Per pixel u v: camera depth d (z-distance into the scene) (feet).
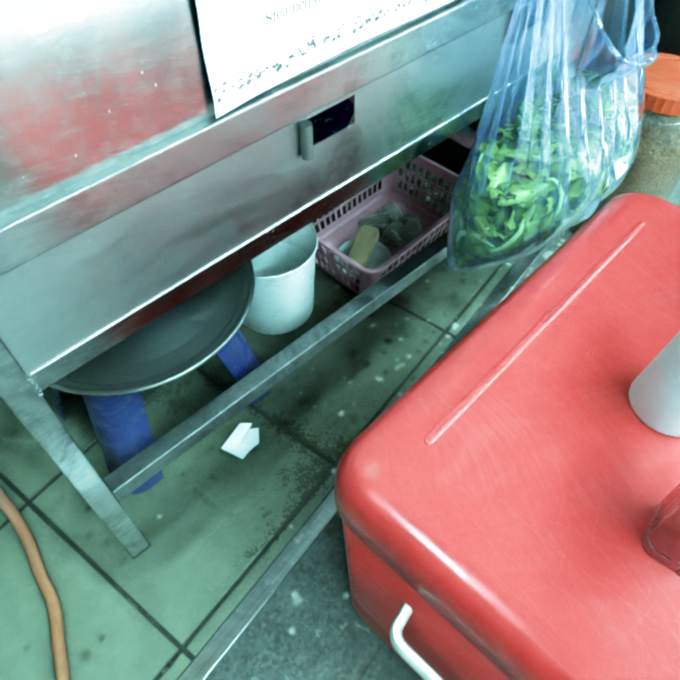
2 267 1.306
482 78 2.261
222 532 2.610
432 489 1.471
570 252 1.974
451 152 4.271
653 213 2.086
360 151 2.004
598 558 1.366
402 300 3.420
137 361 2.264
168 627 2.376
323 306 3.397
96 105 1.272
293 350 2.532
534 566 1.356
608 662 1.235
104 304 1.613
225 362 2.721
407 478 1.489
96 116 1.286
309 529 2.608
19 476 2.773
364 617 2.308
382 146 2.074
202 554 2.552
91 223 1.401
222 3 1.317
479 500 1.453
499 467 1.505
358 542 1.660
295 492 2.721
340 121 2.251
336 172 1.980
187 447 2.322
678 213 2.087
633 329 1.772
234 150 1.577
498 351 1.725
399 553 1.440
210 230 1.730
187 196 1.596
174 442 2.271
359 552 1.723
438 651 1.772
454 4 1.877
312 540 2.578
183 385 3.077
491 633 1.320
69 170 1.316
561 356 1.713
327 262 3.421
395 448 1.539
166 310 1.788
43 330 1.520
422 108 2.106
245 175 1.700
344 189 2.055
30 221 1.289
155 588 2.468
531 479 1.485
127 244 1.549
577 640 1.261
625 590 1.322
